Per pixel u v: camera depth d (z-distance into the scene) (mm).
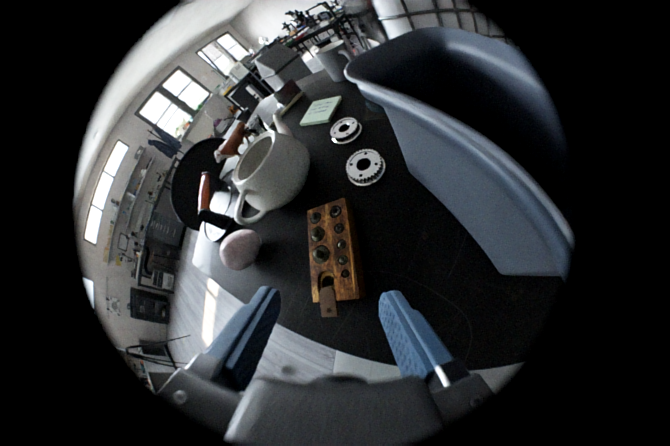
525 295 75
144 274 2109
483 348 80
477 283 114
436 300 130
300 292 207
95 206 1185
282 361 872
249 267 271
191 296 1776
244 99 2241
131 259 1804
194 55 2506
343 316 170
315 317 184
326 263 179
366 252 187
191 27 1400
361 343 147
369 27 742
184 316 1761
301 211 257
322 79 416
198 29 1739
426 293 138
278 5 2560
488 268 112
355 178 216
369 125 255
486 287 107
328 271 179
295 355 856
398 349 53
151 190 2369
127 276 1724
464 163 77
